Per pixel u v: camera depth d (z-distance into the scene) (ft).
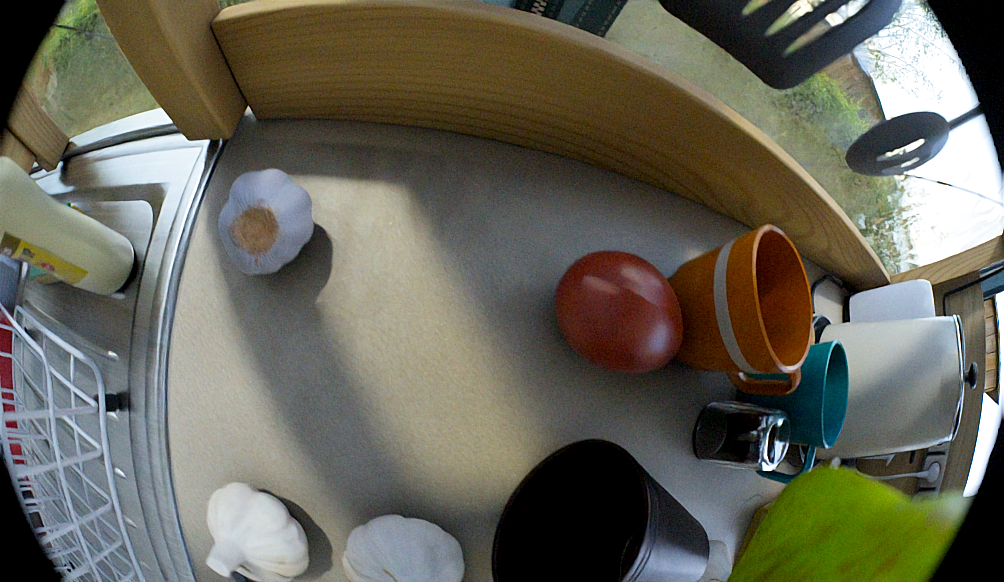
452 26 0.354
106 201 0.372
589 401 0.575
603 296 0.426
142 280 0.385
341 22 0.324
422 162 0.587
